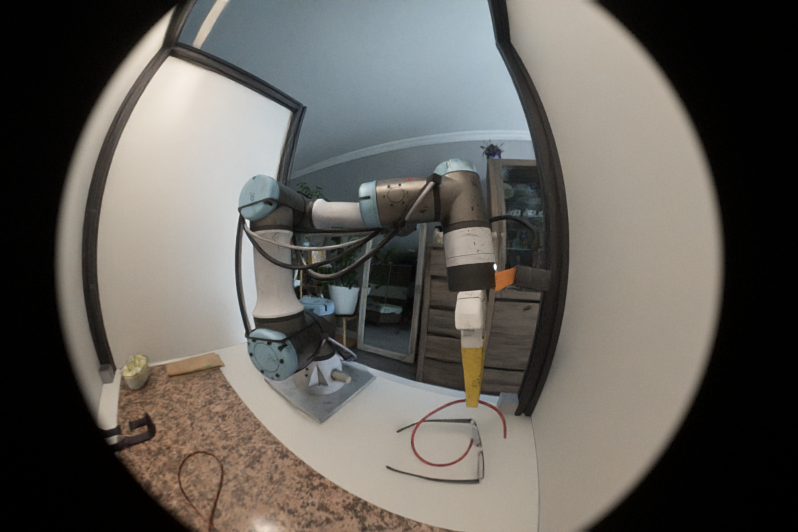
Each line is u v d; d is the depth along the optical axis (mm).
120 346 135
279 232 258
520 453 170
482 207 208
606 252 134
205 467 85
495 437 224
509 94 1059
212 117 334
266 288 249
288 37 588
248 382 335
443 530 70
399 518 95
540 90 216
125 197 159
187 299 358
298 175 3012
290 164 625
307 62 868
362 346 2179
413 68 997
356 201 2478
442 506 109
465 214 206
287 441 207
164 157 240
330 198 2678
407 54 859
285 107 566
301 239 2946
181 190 317
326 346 374
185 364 272
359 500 122
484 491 120
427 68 982
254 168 528
